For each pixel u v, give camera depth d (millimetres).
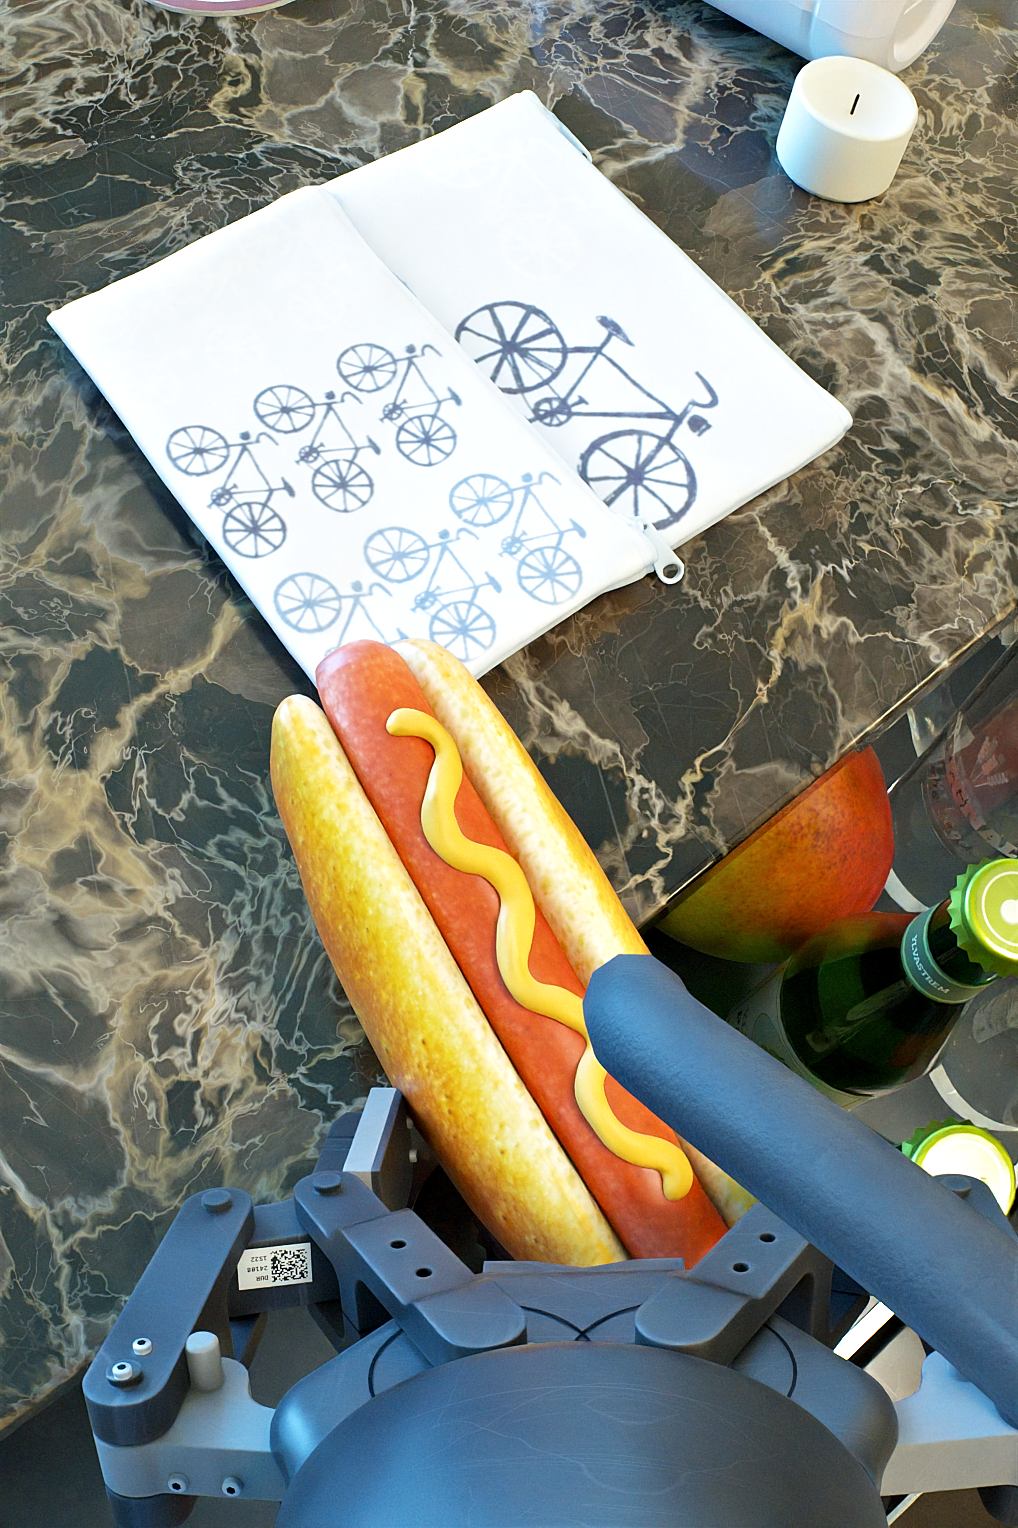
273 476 380
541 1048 244
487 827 254
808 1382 166
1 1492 454
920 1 443
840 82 443
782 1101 71
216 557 387
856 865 464
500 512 379
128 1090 331
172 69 462
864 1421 158
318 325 403
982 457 422
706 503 396
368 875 249
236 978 343
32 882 348
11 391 404
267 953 346
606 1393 129
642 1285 191
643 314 419
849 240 453
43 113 451
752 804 371
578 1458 119
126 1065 333
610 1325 181
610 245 426
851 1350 496
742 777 374
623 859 363
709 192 456
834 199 456
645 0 495
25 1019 335
